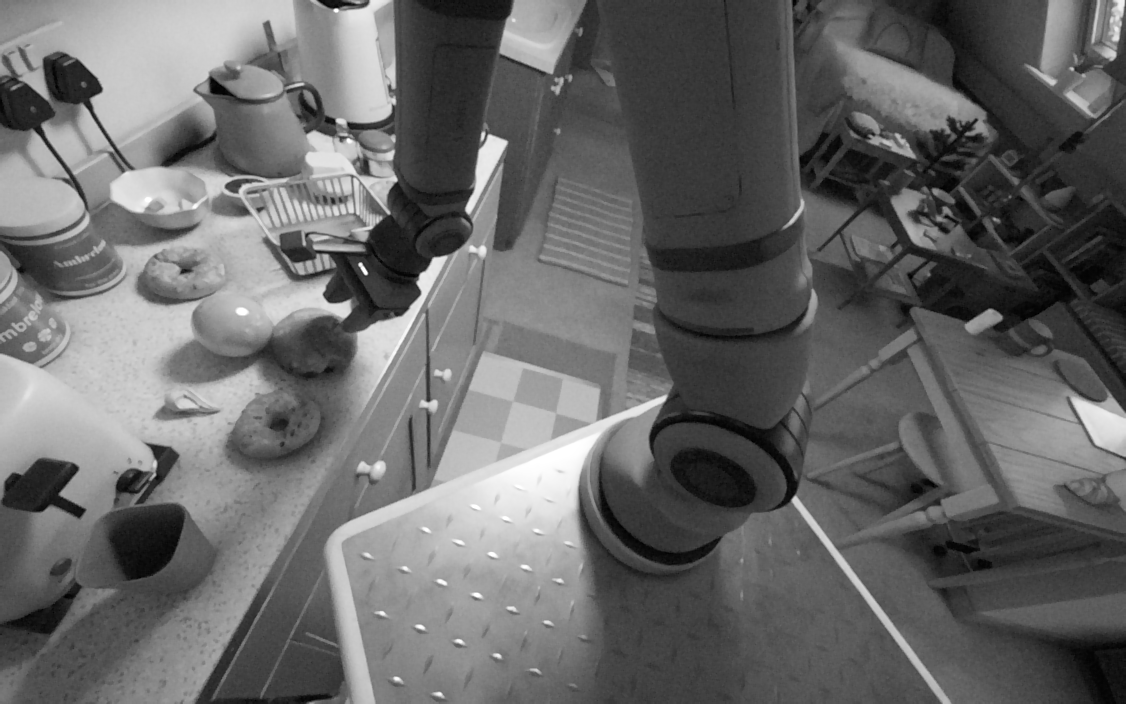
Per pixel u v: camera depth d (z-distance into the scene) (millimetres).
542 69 1496
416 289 539
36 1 536
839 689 490
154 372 550
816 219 3288
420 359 819
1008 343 1371
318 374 594
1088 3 2906
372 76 866
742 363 294
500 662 419
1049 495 1054
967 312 3050
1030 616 1548
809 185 3610
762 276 262
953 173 3677
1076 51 3127
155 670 404
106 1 613
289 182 686
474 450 1517
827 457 1947
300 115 902
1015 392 1268
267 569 466
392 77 1241
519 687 413
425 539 461
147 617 423
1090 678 1667
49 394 348
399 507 474
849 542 1458
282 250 435
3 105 518
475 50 320
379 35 1320
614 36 227
